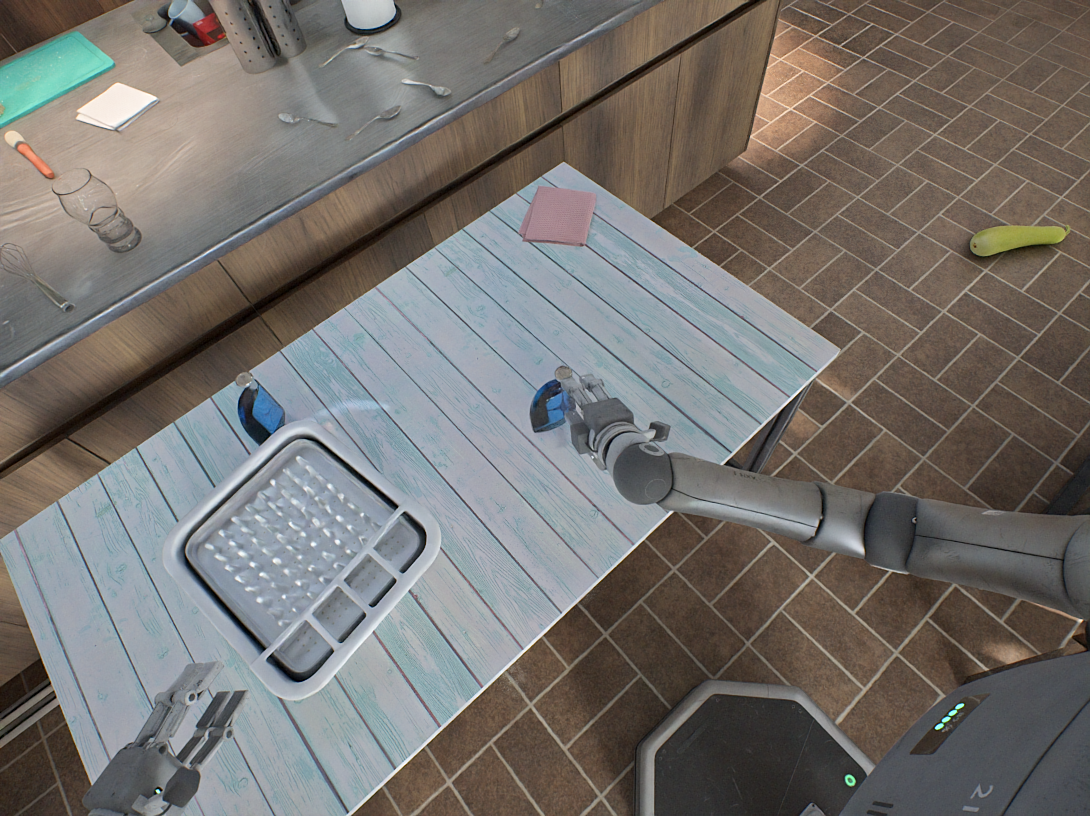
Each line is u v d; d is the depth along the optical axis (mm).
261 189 1260
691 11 1674
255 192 1257
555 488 996
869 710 1503
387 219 1450
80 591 971
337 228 1372
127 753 623
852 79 2735
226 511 965
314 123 1359
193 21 1699
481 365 1129
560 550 944
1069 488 1681
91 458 1333
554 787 1476
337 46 1511
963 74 2695
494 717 1563
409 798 1488
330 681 875
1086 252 2152
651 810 1223
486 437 1053
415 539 930
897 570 698
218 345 1364
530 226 1281
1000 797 326
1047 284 2096
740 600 1659
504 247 1273
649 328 1140
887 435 1864
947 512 635
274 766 825
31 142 1415
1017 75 2665
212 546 931
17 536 1029
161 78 1505
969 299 2090
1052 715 351
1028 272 2128
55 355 1116
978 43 2799
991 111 2559
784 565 1696
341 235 1392
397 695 859
